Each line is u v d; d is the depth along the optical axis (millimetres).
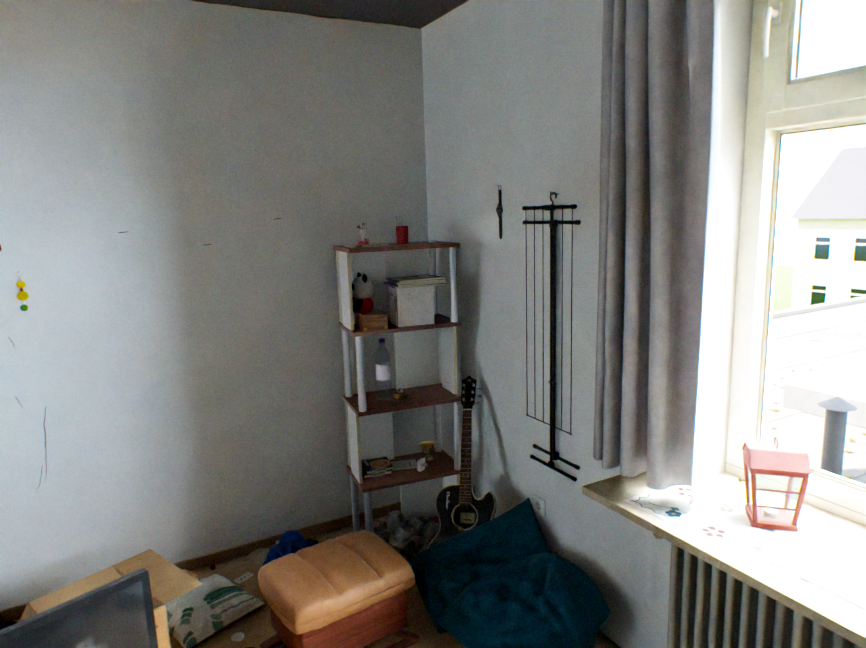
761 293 2090
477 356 3228
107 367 2859
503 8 2708
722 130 1991
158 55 2773
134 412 2942
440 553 2775
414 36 3332
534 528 2803
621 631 2504
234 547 3262
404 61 3326
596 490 2138
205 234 2977
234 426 3178
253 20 2939
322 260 3271
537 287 2724
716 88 1729
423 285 2934
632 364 2072
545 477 2832
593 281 2414
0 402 2680
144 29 2732
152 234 2867
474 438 3352
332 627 2351
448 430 3602
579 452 2604
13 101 2549
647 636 2378
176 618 2664
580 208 2431
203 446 3119
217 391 3112
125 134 2756
